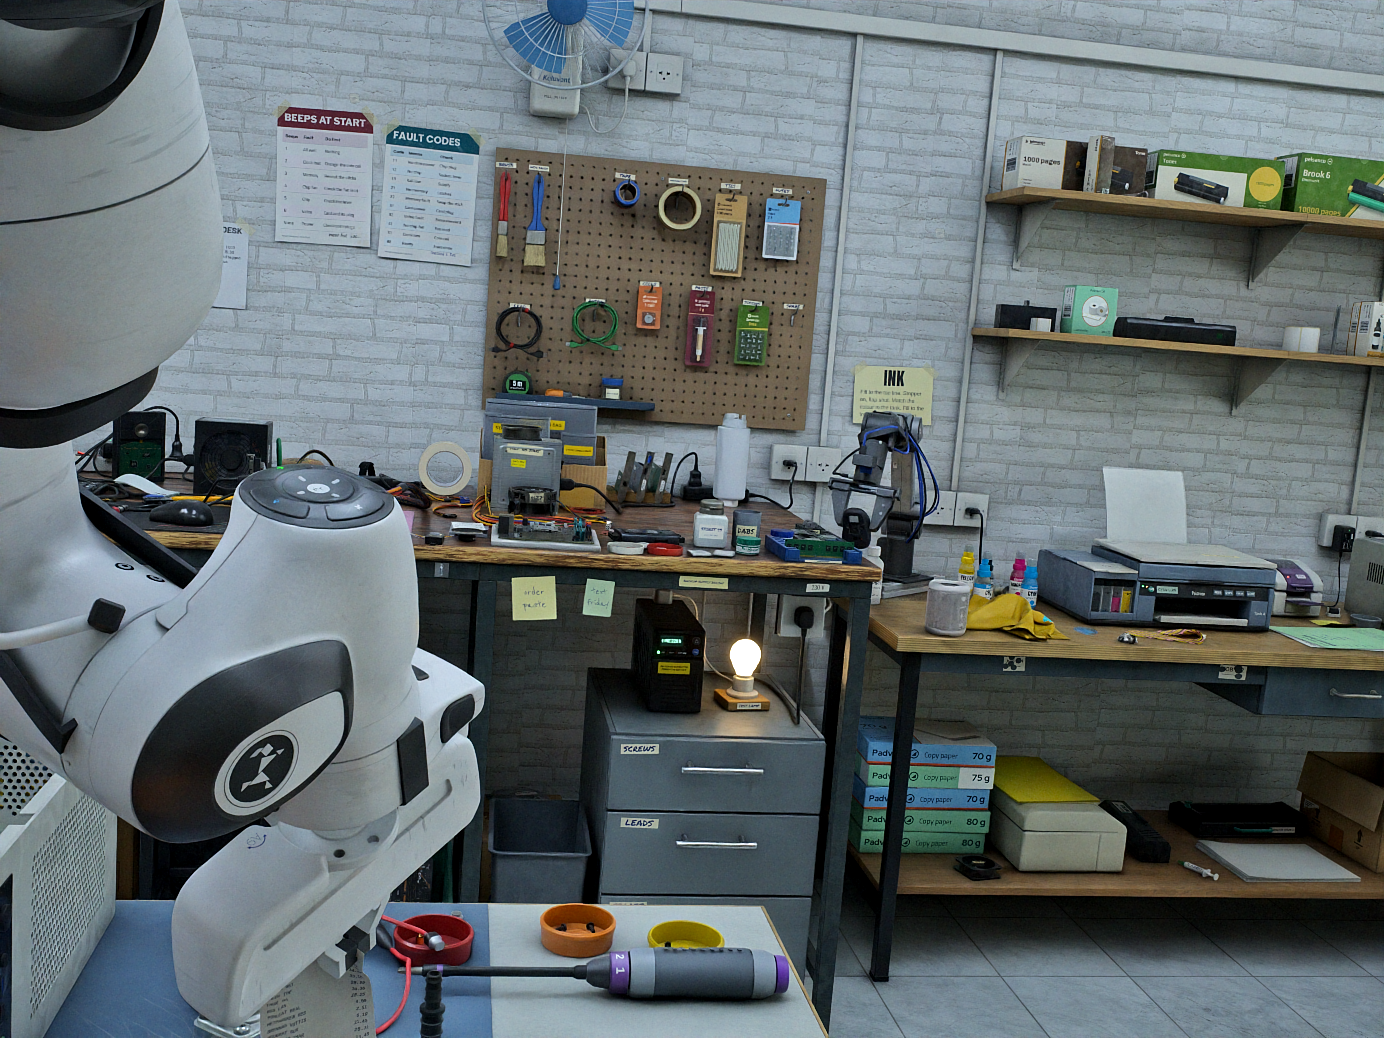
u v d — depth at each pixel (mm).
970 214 3346
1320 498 3599
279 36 3051
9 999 939
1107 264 3417
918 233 3333
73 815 1082
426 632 3300
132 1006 1085
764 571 2473
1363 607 3404
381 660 642
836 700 3398
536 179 3121
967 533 3467
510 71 3136
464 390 3227
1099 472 3496
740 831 2573
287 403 3172
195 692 557
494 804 2786
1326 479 3593
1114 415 3479
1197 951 3202
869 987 2898
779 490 3378
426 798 781
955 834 3144
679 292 3246
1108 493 3351
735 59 3207
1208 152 3412
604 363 3245
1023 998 2902
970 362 3402
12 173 396
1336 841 3371
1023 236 3338
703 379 3286
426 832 789
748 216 3244
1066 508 3497
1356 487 3599
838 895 2600
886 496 2806
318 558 597
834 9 3224
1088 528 3514
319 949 736
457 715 743
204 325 3119
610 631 3367
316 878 694
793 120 3248
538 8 3124
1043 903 3413
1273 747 3688
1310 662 2928
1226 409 3522
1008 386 3426
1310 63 3417
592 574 2437
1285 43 3400
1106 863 3091
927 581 3313
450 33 3104
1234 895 3063
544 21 2889
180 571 634
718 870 2578
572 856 2533
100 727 558
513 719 3364
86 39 388
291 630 593
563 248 3191
